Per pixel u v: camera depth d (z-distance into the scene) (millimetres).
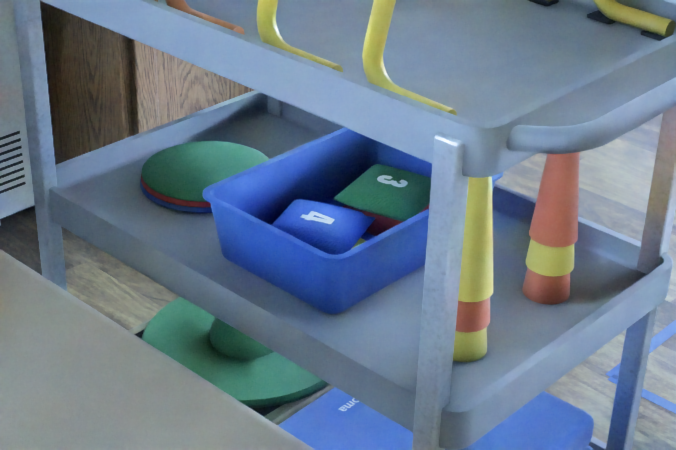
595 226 1713
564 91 1258
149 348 1083
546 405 1790
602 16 1546
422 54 1431
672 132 1566
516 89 1348
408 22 1523
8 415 993
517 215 1799
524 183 3033
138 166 1912
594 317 1513
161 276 1643
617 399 1785
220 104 2039
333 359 1449
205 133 2021
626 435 1798
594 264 1691
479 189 1385
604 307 1533
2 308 1128
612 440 1819
